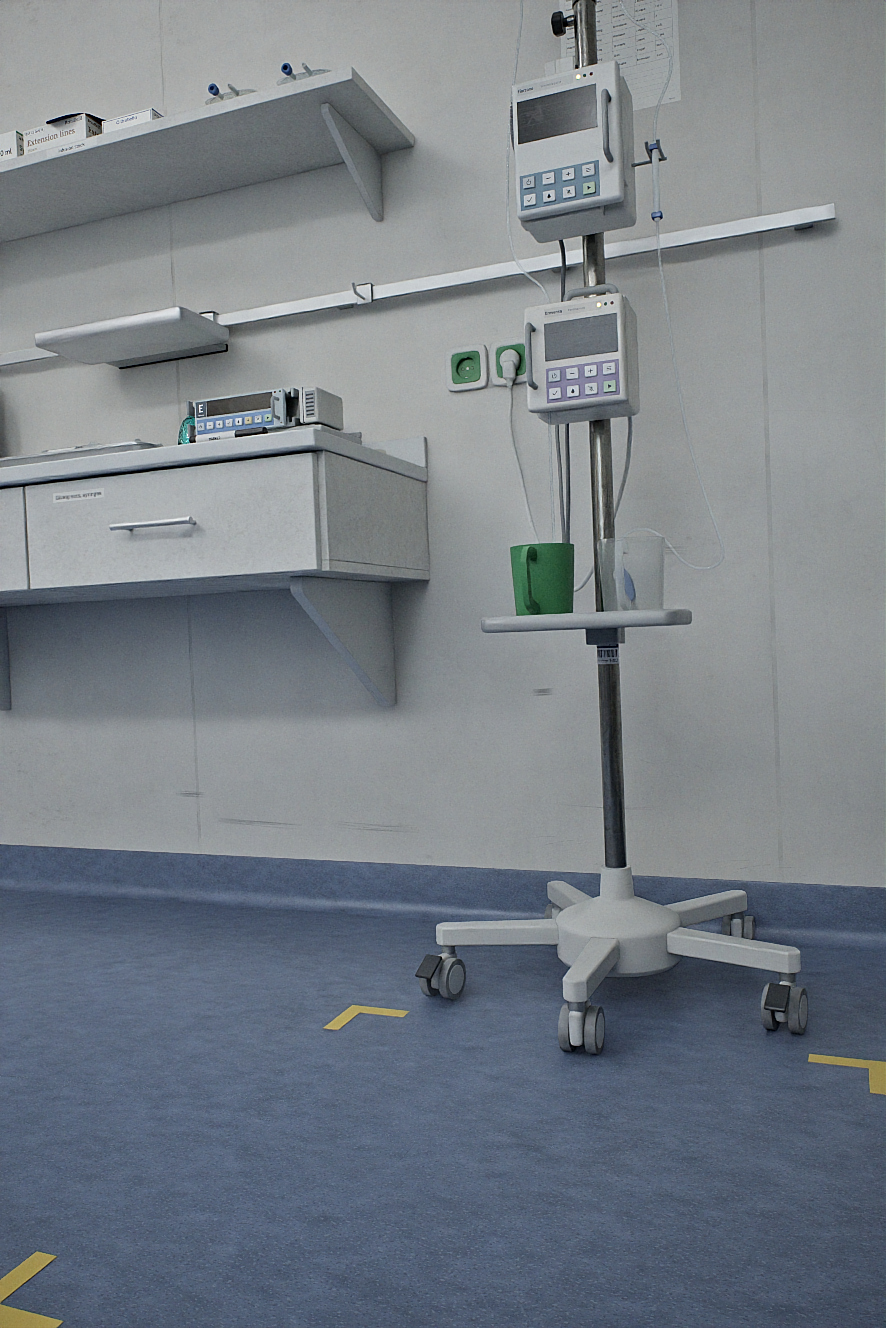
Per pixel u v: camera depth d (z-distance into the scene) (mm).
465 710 1985
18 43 2324
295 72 2068
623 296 1403
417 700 2022
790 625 1759
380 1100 1227
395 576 1849
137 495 1720
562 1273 883
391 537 1836
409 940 1868
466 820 1993
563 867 1925
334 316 2057
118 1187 1054
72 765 2346
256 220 2114
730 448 1784
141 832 2282
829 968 1627
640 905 1541
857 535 1714
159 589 1939
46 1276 909
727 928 1711
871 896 1725
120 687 2288
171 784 2247
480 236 1937
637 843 1871
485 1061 1327
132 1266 918
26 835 2405
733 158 1764
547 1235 940
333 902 2101
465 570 1974
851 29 1688
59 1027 1508
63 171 2021
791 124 1727
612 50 1832
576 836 1913
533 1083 1257
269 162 2019
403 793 2041
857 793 1730
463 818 1996
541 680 1927
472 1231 951
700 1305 834
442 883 2014
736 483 1783
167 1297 873
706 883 1825
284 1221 980
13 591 1846
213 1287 884
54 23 2284
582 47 1522
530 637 1931
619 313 1385
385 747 2052
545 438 1906
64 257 2299
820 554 1737
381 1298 860
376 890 2068
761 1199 984
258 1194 1029
